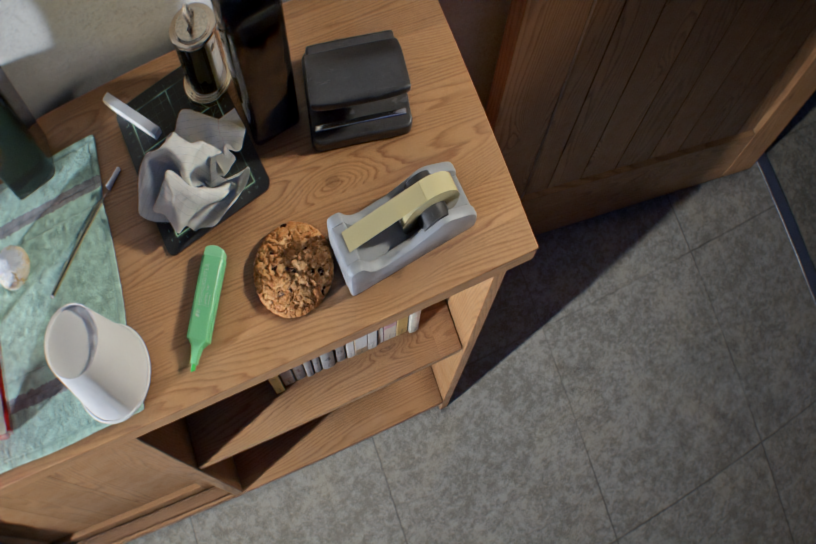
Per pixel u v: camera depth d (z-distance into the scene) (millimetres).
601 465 1545
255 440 1060
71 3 673
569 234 1695
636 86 1189
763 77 1309
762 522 1520
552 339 1620
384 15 822
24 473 649
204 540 1449
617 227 1708
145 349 688
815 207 1767
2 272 680
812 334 1661
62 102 791
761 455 1566
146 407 680
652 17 1006
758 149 1660
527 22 917
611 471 1542
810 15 1126
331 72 723
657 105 1282
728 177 1770
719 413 1591
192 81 743
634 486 1534
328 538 1470
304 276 710
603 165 1458
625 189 1604
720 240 1717
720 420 1586
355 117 764
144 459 985
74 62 747
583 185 1498
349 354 1087
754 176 1778
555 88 1096
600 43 1032
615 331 1634
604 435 1564
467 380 1584
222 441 1056
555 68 1043
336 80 716
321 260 718
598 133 1312
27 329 688
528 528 1499
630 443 1562
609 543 1496
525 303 1641
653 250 1697
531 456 1544
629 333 1635
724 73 1243
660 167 1551
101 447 672
